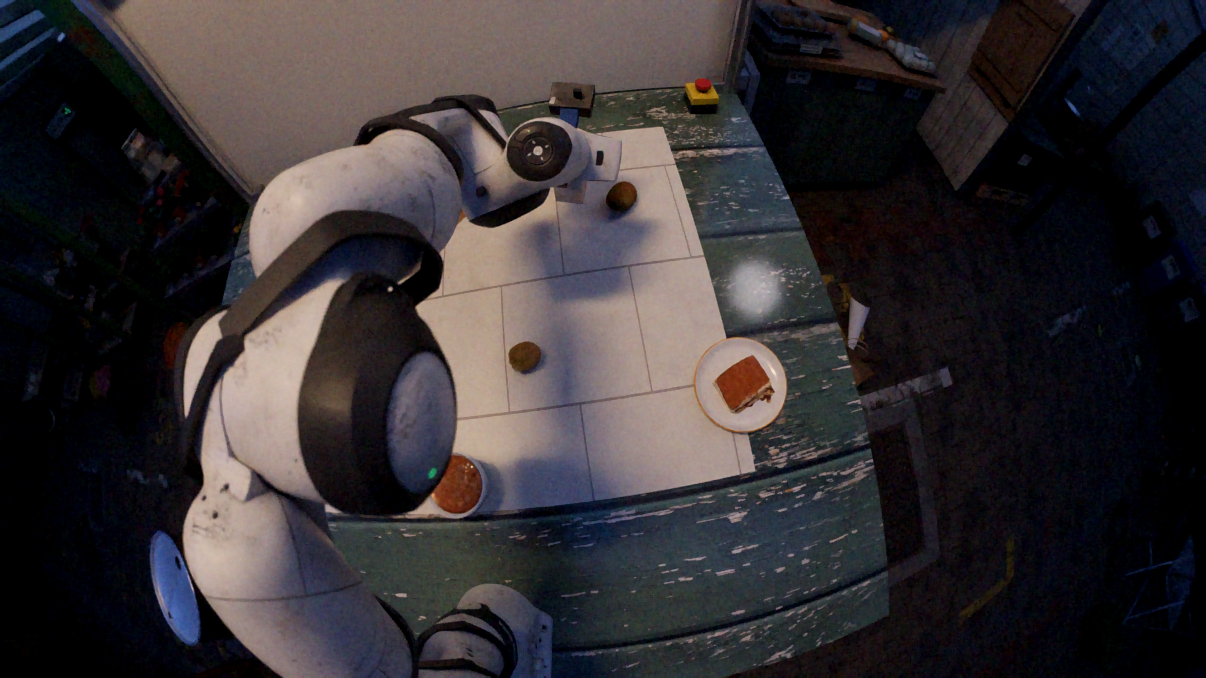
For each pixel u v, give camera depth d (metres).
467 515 0.566
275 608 0.110
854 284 1.720
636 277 0.765
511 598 0.550
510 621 0.485
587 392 0.693
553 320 0.740
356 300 0.166
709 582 0.576
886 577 0.548
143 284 1.837
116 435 1.446
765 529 0.603
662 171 0.855
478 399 0.693
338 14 0.542
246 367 0.139
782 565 0.578
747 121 0.916
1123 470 1.104
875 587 0.544
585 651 0.538
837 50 1.049
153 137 1.503
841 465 0.632
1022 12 0.696
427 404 0.171
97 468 1.295
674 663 0.525
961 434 1.440
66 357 1.783
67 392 1.324
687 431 0.665
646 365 0.707
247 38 0.457
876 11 1.920
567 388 0.696
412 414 0.161
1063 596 0.920
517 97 0.929
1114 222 2.048
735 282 0.758
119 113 1.094
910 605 1.184
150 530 1.212
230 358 0.137
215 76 0.486
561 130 0.418
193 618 0.559
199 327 0.158
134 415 1.526
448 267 0.787
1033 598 1.002
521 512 0.626
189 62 0.392
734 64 0.868
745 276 0.762
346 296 0.162
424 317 0.750
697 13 0.746
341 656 0.137
